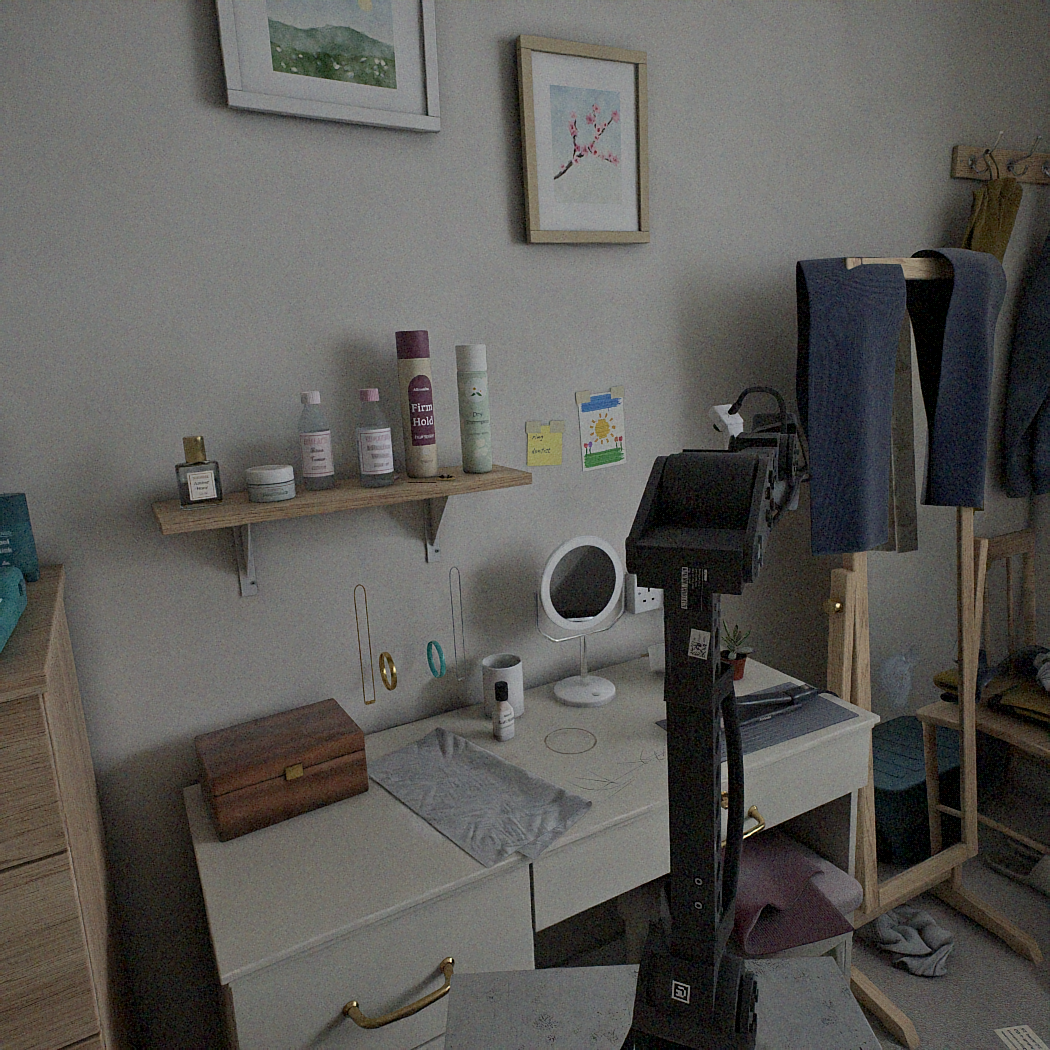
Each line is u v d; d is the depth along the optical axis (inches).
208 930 50.44
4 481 41.75
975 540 68.48
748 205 62.73
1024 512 89.60
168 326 44.17
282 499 43.56
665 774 47.15
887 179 69.73
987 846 85.33
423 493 46.20
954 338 62.89
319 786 45.06
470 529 55.65
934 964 68.92
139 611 46.02
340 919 36.45
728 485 21.41
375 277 49.28
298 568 50.12
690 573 19.58
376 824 43.55
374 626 53.37
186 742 48.65
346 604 52.11
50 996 30.43
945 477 64.70
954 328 62.64
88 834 37.18
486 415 49.60
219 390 46.02
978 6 71.30
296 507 42.71
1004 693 78.48
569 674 62.24
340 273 48.21
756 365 66.16
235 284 45.46
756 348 65.82
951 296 61.36
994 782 86.80
